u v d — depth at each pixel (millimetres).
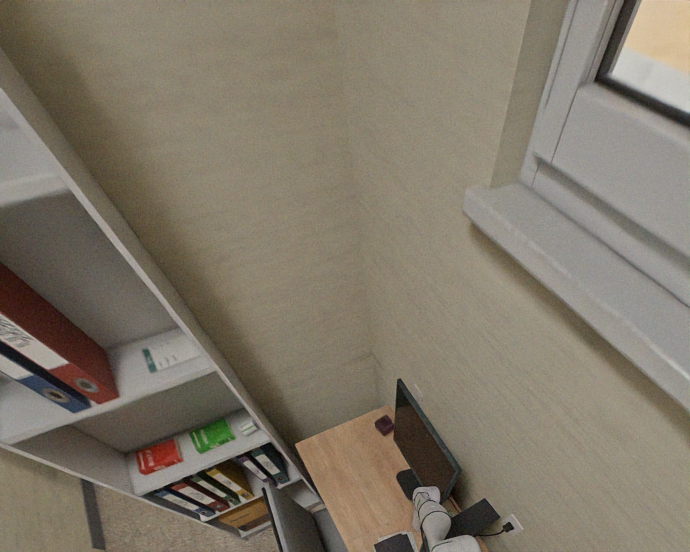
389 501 1117
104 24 455
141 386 749
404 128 528
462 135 436
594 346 411
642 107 306
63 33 447
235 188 671
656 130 291
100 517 1872
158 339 811
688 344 321
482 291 548
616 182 335
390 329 998
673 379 319
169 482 1069
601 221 377
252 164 653
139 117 537
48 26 438
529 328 494
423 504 661
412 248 675
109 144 546
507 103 364
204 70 529
